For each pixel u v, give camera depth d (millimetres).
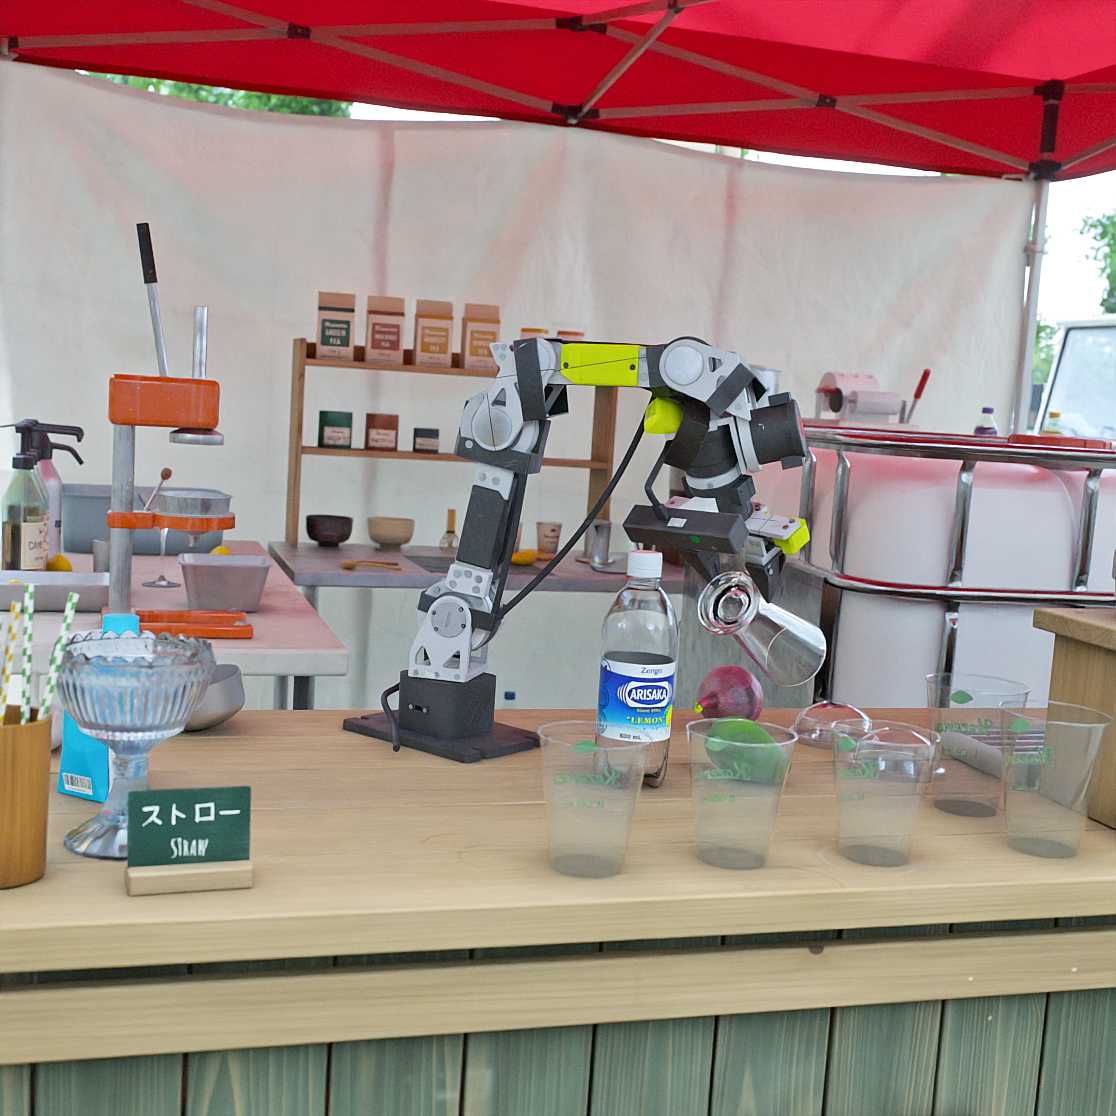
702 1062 1122
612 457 3821
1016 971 1174
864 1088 1168
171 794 1018
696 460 1393
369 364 3608
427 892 1042
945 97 4264
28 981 968
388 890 1041
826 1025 1151
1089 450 2269
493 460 1435
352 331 3634
